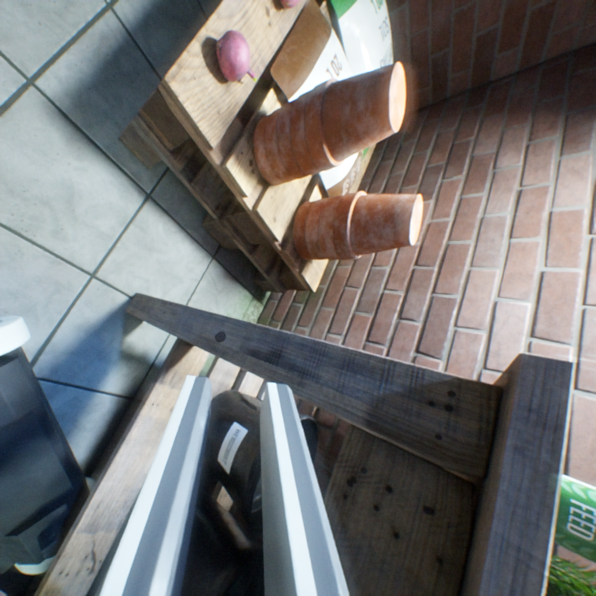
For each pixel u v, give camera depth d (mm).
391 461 193
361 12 713
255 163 607
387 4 949
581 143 703
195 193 678
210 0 720
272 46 577
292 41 598
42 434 457
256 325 347
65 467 500
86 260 613
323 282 1041
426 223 885
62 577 412
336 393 235
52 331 589
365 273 936
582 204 636
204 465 628
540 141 778
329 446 728
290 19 604
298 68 591
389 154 1174
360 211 633
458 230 801
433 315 725
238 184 583
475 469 158
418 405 192
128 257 685
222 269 950
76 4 511
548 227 658
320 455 729
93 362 668
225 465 463
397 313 795
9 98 469
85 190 584
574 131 729
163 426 511
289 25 605
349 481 203
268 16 552
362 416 212
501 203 760
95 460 721
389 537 173
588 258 581
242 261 1024
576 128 730
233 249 974
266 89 766
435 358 674
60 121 528
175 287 813
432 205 905
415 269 825
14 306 529
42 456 463
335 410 228
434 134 1062
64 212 563
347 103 432
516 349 581
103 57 562
